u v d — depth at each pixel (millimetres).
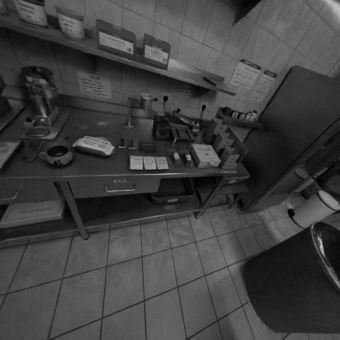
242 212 2117
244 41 1192
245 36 1169
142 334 1007
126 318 1033
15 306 915
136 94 1203
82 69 986
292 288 1011
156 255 1370
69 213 1168
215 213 1942
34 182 673
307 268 941
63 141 850
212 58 1202
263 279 1240
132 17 895
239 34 1145
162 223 1605
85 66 981
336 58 1612
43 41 846
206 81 1134
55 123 913
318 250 930
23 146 744
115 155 908
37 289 992
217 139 1250
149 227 1528
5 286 956
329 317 858
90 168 784
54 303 974
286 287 1048
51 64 922
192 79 1015
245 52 1254
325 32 1363
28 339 851
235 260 1587
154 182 995
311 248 954
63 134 887
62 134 884
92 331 946
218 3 979
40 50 866
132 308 1077
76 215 997
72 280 1076
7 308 900
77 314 974
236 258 1607
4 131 768
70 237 1249
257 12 1084
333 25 1342
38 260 1090
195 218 1788
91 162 813
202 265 1442
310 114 1319
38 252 1120
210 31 1071
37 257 1099
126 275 1197
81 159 805
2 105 824
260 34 1194
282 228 2159
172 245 1479
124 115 1265
